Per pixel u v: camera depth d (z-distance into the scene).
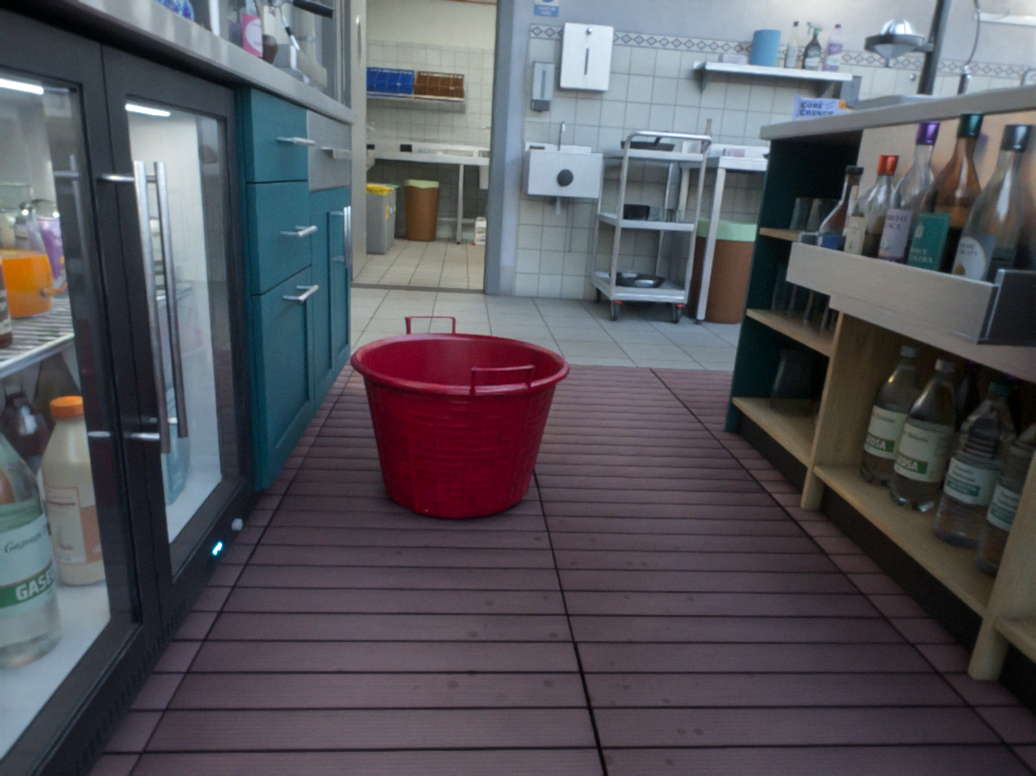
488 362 1.817
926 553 1.284
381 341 1.698
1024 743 1.012
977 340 0.964
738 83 4.154
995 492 1.205
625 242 4.388
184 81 0.956
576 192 3.883
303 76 1.882
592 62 3.942
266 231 1.304
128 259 0.813
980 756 0.979
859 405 1.632
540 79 3.970
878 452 1.549
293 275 1.545
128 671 0.854
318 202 1.767
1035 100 1.019
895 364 1.607
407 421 1.441
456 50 7.339
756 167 3.624
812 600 1.327
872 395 1.627
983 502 1.274
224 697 0.994
